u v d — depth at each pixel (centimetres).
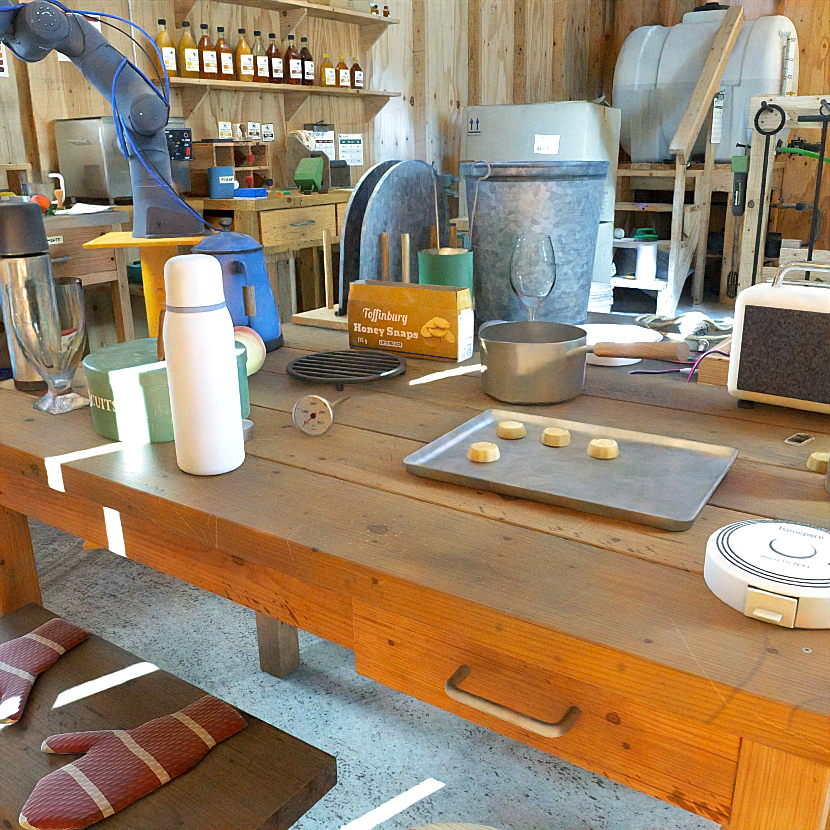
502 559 68.5
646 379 119.9
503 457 89.8
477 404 109.7
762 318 100.2
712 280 675.5
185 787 85.3
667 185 576.8
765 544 62.8
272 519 76.7
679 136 489.1
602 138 467.6
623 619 59.5
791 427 98.9
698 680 53.0
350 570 68.9
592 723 63.0
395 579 66.2
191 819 81.1
